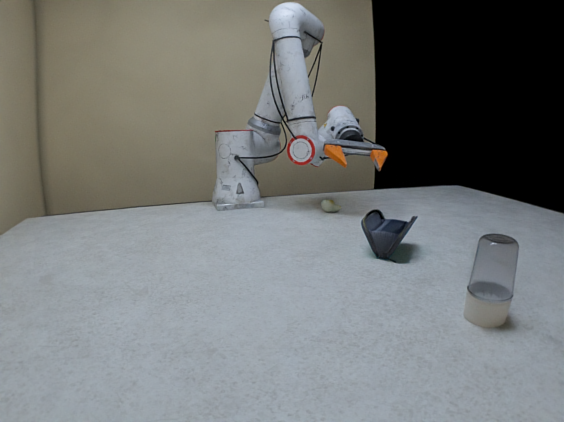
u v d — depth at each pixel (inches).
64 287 19.66
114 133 52.95
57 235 30.87
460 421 9.44
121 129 53.18
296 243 28.42
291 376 12.71
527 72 78.33
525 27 74.89
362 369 12.93
